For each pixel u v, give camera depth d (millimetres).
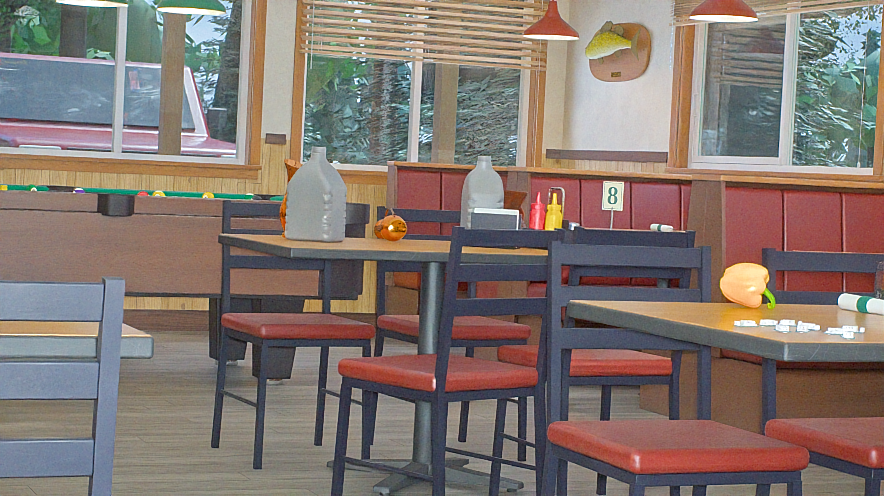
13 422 6520
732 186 7284
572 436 3716
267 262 6194
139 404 7151
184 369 8401
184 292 7530
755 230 7241
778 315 3369
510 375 4760
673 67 9874
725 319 3206
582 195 8961
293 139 10443
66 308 2024
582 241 5052
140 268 7451
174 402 7259
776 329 3003
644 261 3942
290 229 5571
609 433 3679
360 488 5534
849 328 3046
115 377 2056
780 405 6885
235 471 5726
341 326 5885
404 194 10514
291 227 5569
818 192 7383
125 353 2404
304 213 5545
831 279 7371
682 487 5839
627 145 10360
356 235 7866
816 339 2878
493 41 10881
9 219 7232
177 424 6668
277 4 10372
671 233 5176
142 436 6344
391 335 6271
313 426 6787
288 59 10417
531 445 5257
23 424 6485
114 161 10031
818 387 6948
